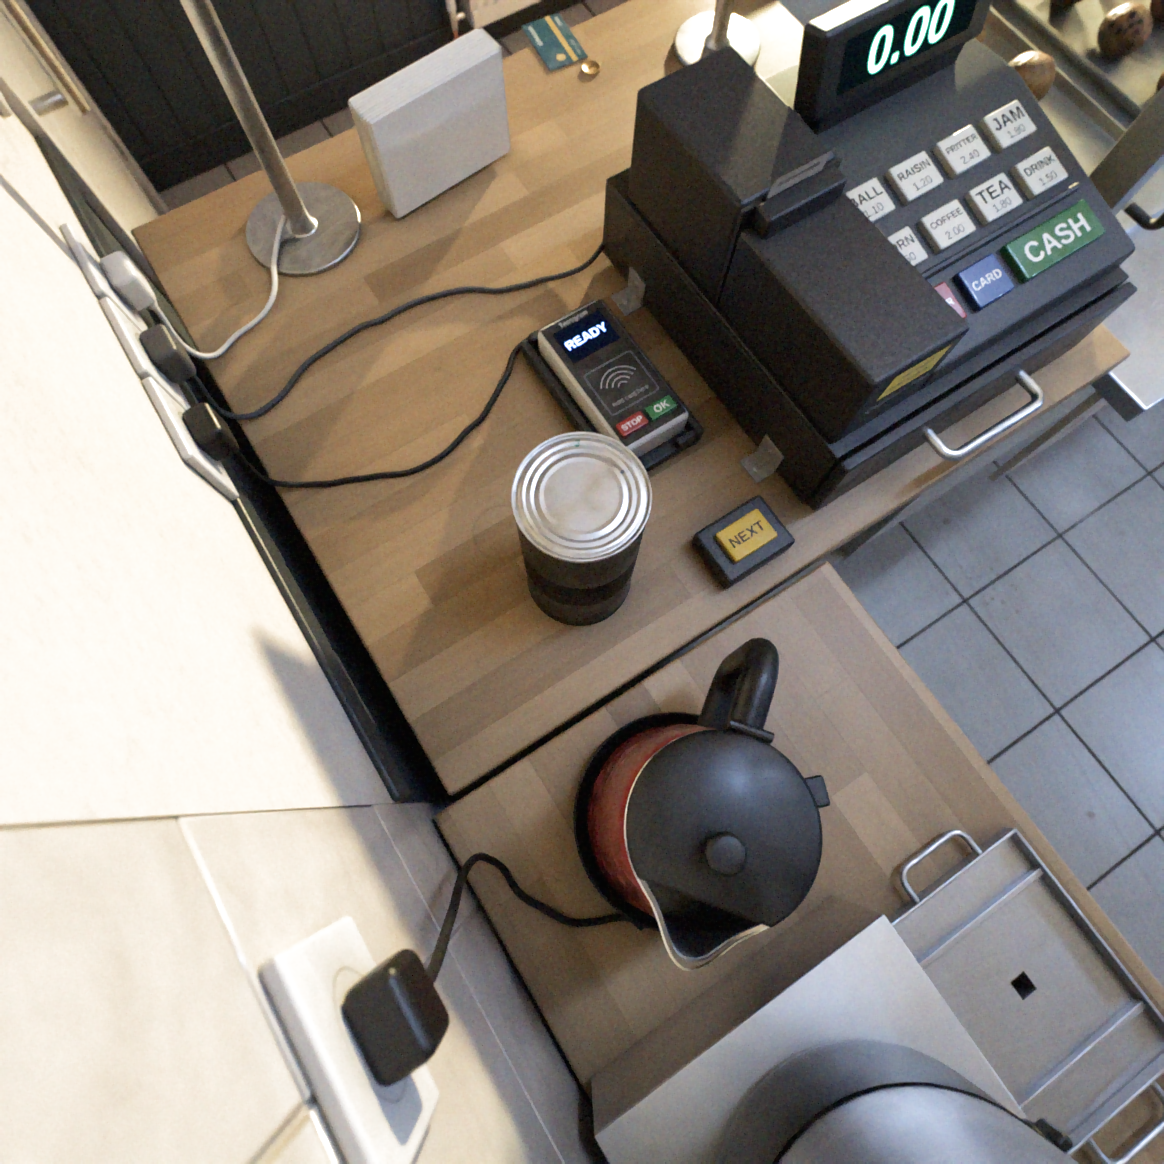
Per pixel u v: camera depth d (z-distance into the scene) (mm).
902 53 619
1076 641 1625
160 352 600
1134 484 1745
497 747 652
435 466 735
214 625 400
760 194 568
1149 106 652
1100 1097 571
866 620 690
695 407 758
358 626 684
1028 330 666
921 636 1626
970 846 617
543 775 645
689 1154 473
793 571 705
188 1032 193
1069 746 1555
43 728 209
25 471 292
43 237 543
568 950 603
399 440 743
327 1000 254
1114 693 1590
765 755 438
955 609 1646
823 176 572
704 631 688
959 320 556
